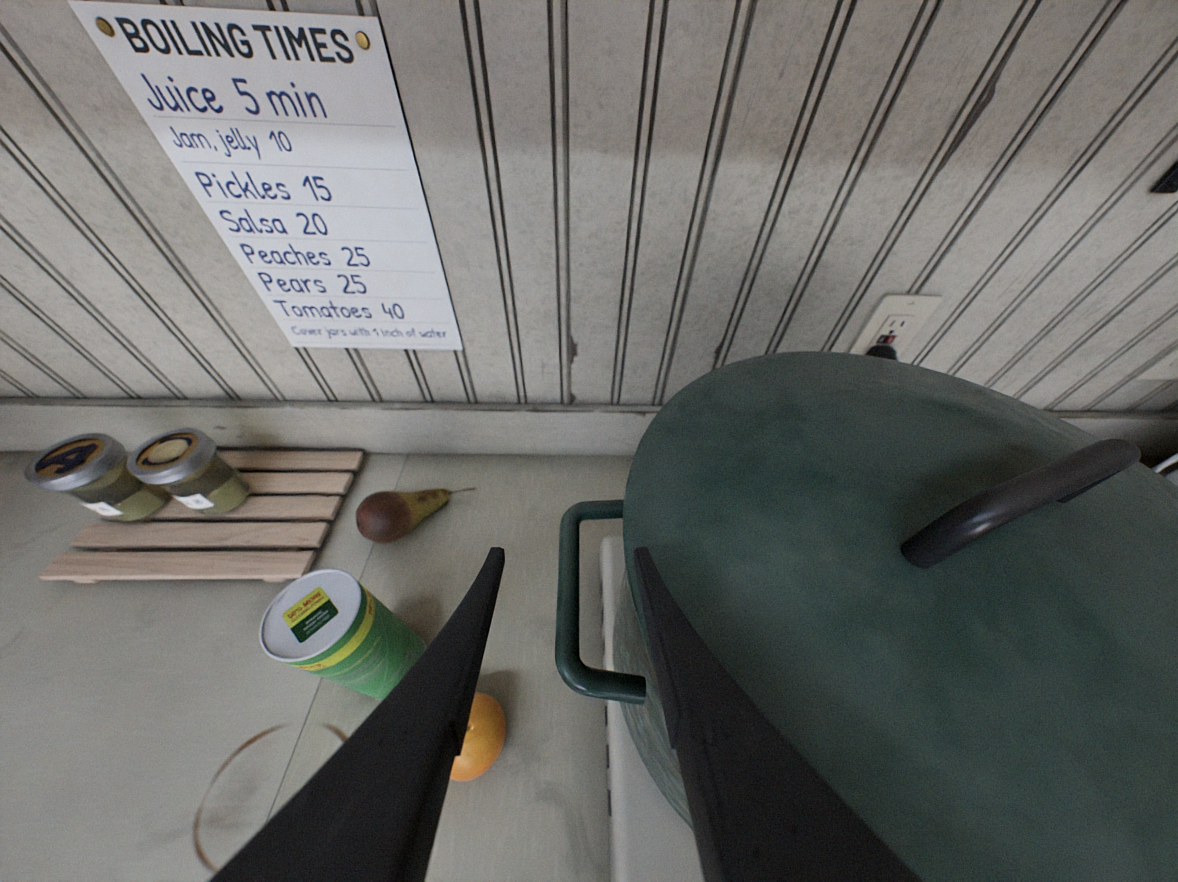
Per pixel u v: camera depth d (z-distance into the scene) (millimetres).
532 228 380
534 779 358
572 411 547
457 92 303
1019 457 192
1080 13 279
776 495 174
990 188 364
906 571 149
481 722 333
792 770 72
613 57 291
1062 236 396
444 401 551
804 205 369
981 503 130
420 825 65
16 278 406
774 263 411
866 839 63
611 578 414
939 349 500
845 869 60
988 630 136
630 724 290
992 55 296
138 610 442
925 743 118
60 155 328
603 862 325
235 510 510
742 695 86
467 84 300
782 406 218
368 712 387
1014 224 387
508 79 298
